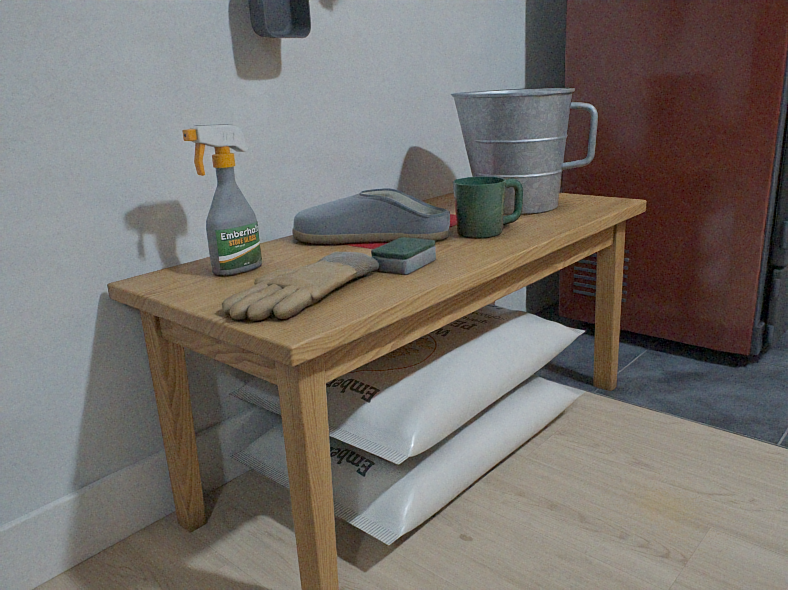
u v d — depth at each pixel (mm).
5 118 905
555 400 1353
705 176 1539
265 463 1220
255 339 790
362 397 1081
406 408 1052
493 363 1195
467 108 1345
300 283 888
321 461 860
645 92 1578
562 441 1357
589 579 991
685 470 1240
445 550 1067
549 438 1370
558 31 1908
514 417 1267
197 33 1090
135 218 1066
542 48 1861
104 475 1102
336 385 1129
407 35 1454
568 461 1288
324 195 1355
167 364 1050
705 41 1465
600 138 1681
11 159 919
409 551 1069
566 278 1852
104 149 1011
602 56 1623
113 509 1109
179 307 901
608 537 1076
